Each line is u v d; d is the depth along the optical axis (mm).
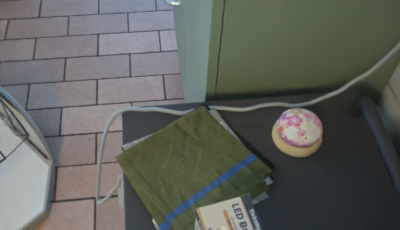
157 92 1476
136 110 696
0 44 1593
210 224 473
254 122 699
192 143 657
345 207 615
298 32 700
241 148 654
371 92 849
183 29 1166
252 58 736
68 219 1202
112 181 1274
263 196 619
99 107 1433
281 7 655
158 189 611
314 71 780
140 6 1735
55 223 1194
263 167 633
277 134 667
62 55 1567
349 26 702
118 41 1616
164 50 1594
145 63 1554
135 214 602
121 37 1629
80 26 1659
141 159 637
